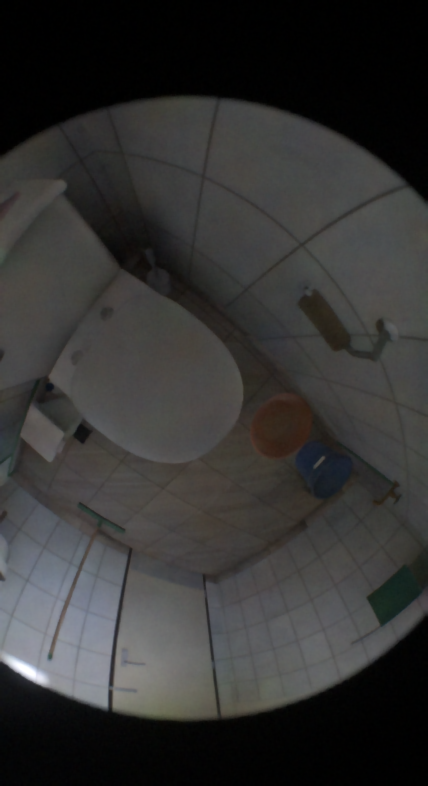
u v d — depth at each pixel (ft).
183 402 1.689
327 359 1.500
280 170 0.272
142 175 0.623
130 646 1.655
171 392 1.660
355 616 1.089
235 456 3.593
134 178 0.674
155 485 3.720
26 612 1.096
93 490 3.737
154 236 1.616
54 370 1.706
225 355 1.603
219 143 0.225
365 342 0.869
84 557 2.854
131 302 1.440
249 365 3.115
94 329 1.622
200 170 0.465
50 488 3.730
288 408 3.350
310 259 0.707
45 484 3.696
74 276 0.990
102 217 1.162
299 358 2.037
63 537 3.237
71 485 3.697
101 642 1.445
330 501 3.992
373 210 0.168
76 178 0.504
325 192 0.257
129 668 1.032
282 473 3.785
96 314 1.581
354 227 0.319
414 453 0.947
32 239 0.459
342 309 0.839
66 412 2.791
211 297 2.462
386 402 1.057
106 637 1.625
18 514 2.770
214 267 1.589
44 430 2.342
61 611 1.647
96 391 1.630
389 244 0.241
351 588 1.786
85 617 1.844
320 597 2.189
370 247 0.340
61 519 3.594
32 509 3.170
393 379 0.820
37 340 1.137
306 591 2.594
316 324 0.793
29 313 0.861
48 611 1.457
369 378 1.096
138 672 0.987
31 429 2.330
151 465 3.579
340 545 2.879
